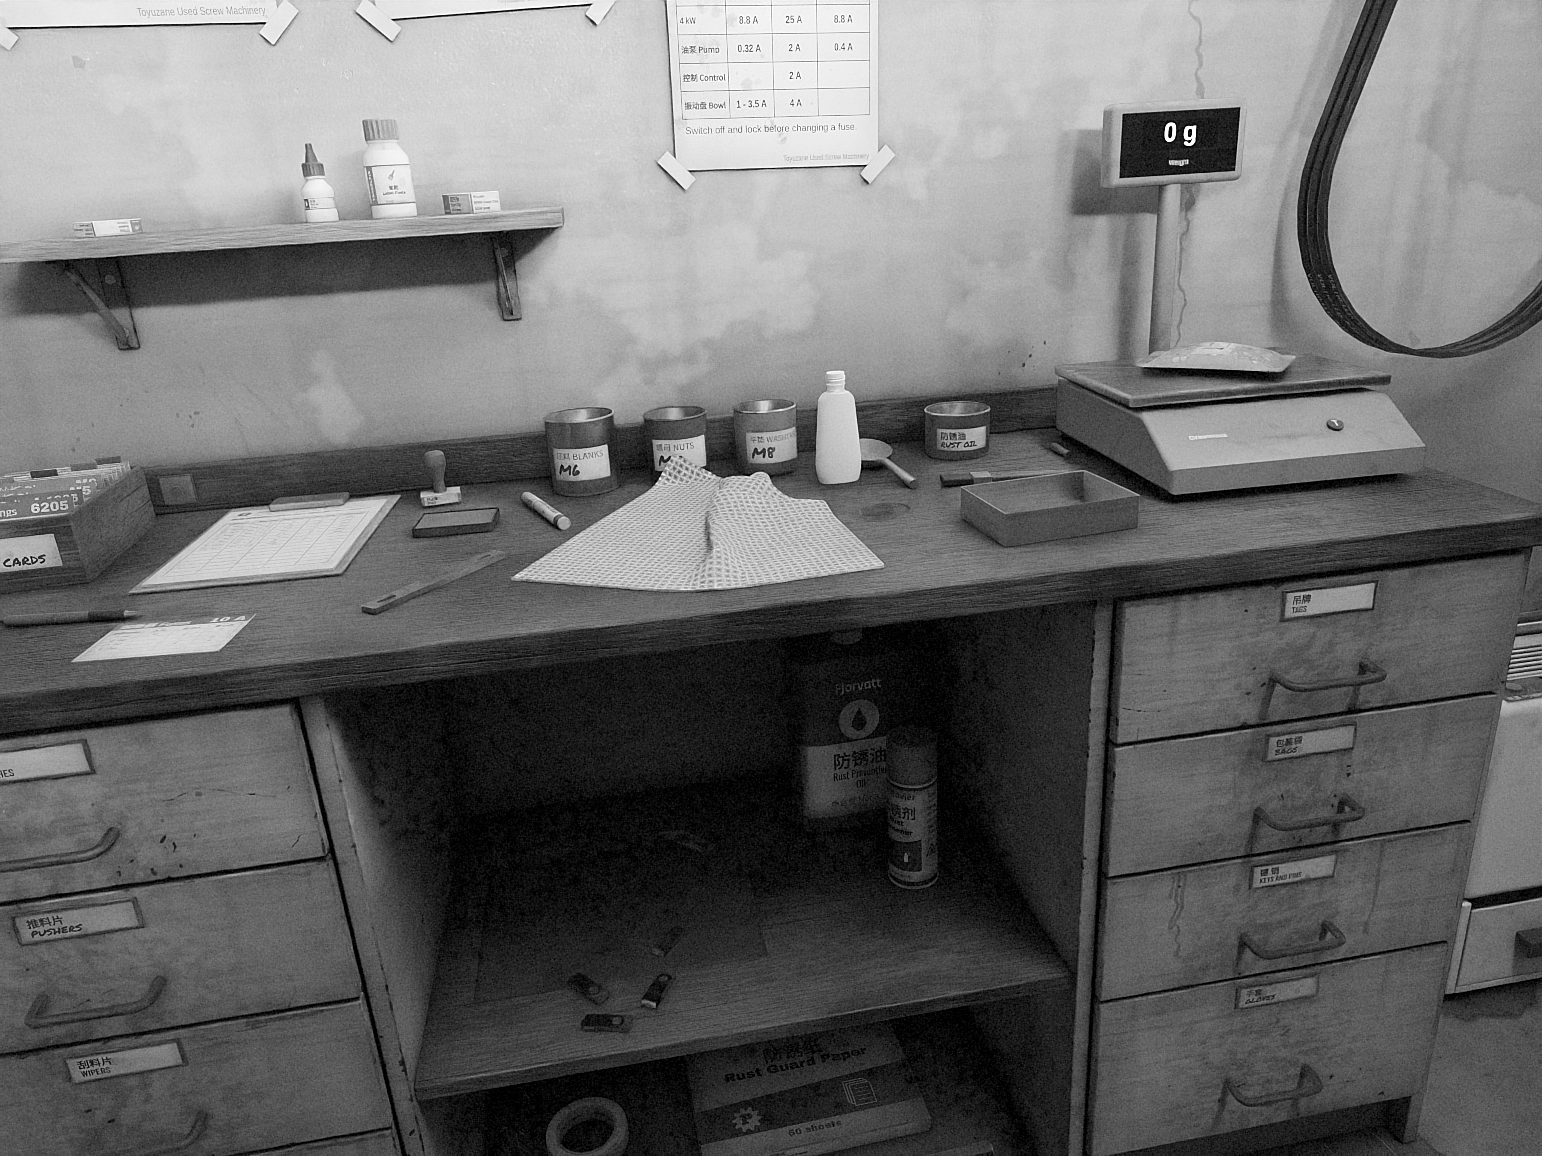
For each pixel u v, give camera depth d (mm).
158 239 1150
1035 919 1302
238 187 1282
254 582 1100
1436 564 1081
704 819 1547
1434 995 1286
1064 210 1458
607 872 1439
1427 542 1063
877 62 1351
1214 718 1096
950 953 1255
